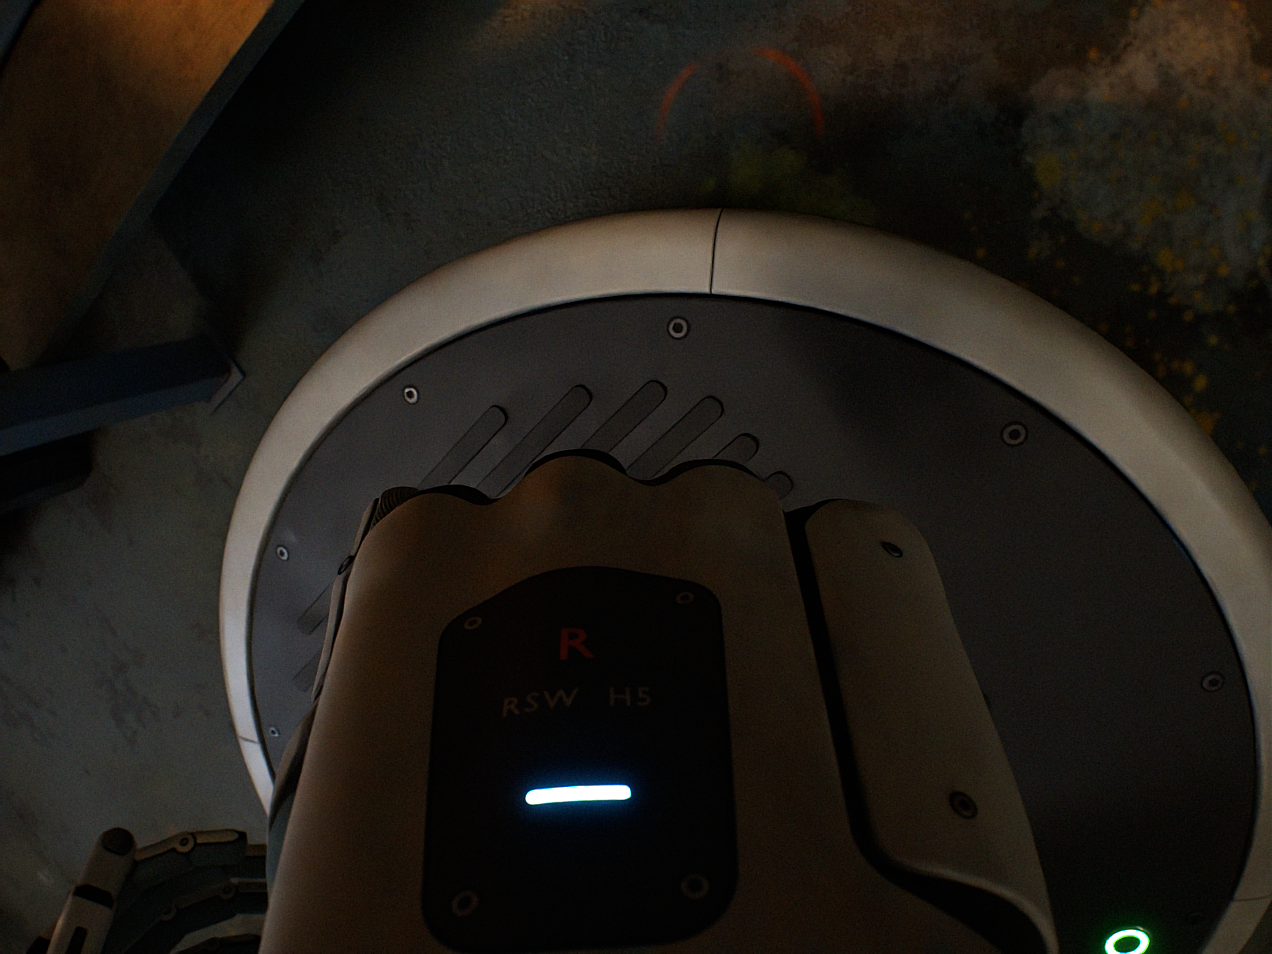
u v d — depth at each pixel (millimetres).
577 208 506
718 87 456
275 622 346
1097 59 384
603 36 468
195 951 280
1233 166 375
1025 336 210
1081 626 228
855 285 222
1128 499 213
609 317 250
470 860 51
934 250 221
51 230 450
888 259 218
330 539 319
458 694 66
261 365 634
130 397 547
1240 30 351
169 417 691
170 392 591
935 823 52
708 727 60
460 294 265
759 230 228
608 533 87
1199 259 395
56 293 464
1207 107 371
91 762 940
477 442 279
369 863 52
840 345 229
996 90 406
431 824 54
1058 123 401
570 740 59
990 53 402
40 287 468
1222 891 235
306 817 57
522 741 60
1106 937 252
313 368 300
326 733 66
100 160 420
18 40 418
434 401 282
